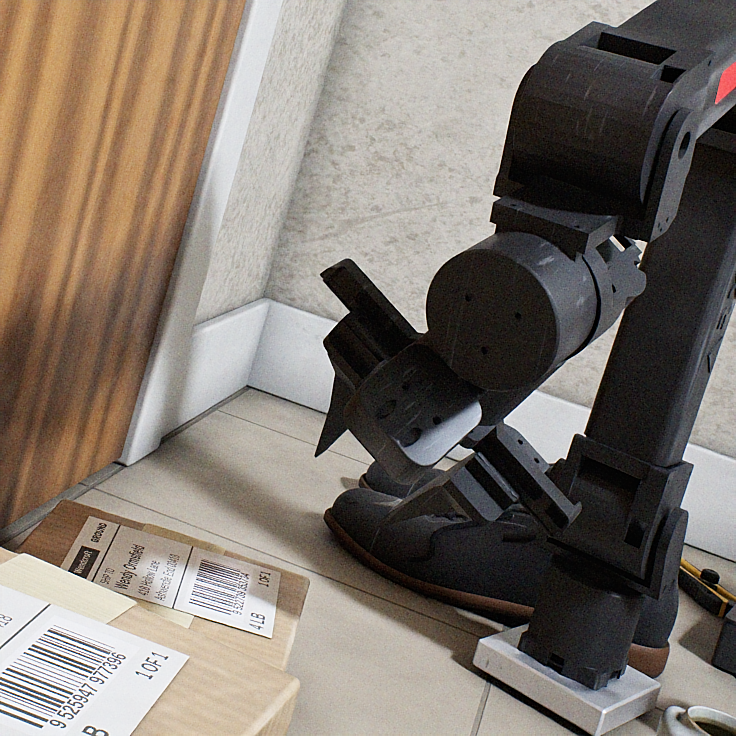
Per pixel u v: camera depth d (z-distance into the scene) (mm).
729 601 1198
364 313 745
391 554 1049
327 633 923
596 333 644
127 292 1006
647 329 874
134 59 883
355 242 1437
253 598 778
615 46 678
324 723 804
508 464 735
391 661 910
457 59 1399
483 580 1029
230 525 1060
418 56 1407
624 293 664
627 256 689
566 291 612
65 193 842
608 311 645
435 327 635
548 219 631
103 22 819
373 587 1023
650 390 872
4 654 463
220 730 457
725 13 723
